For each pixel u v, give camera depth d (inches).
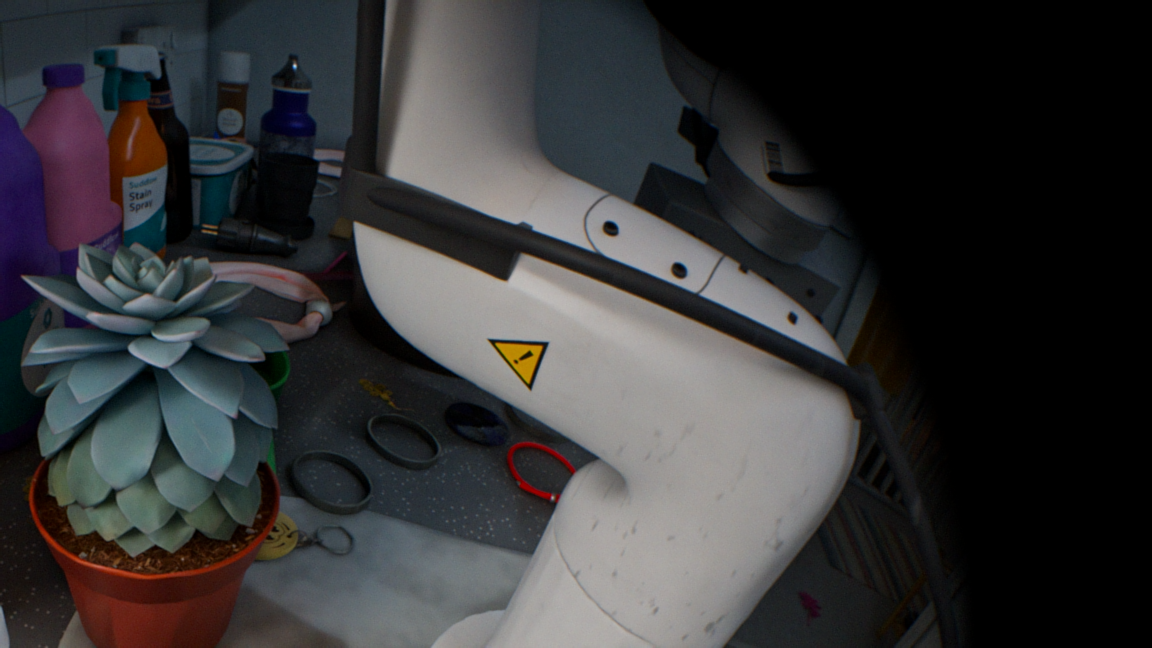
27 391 19.18
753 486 5.38
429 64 5.15
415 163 6.07
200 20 36.20
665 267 5.25
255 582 17.21
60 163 18.37
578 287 5.81
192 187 29.17
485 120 5.60
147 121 22.90
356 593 17.03
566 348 6.22
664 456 6.06
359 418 21.47
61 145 18.04
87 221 20.51
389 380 22.97
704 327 5.10
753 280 4.92
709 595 6.49
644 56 27.02
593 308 5.79
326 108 40.57
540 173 5.98
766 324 4.74
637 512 6.89
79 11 23.82
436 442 20.39
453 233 6.18
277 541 17.65
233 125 38.40
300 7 34.69
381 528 18.37
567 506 8.21
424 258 6.77
